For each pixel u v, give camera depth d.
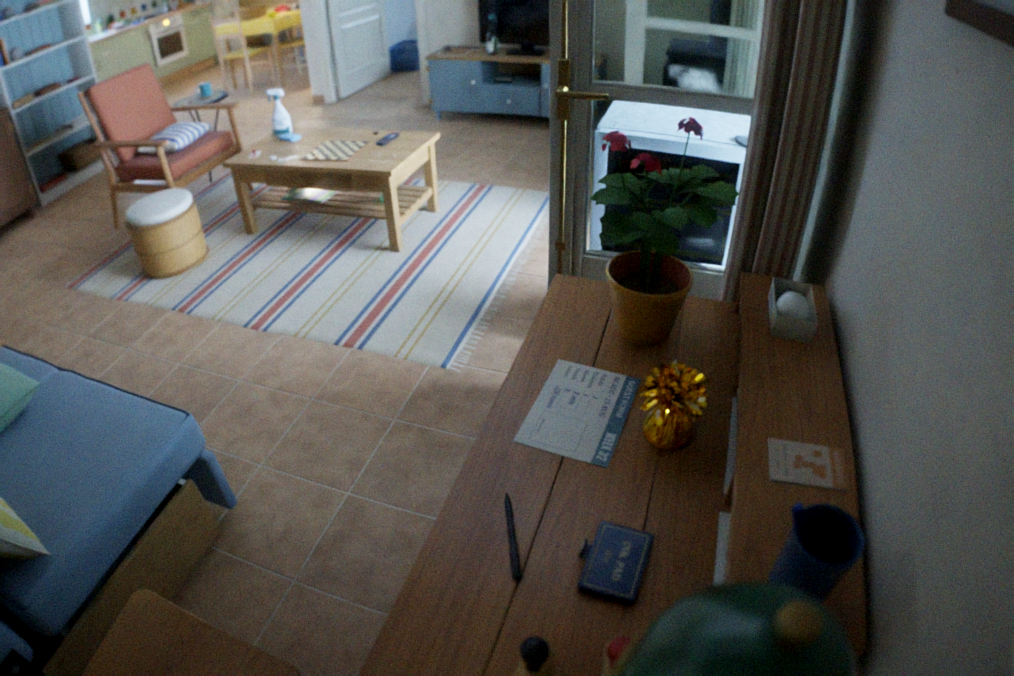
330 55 5.035
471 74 4.267
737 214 1.204
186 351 2.392
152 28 6.393
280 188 3.282
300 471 1.877
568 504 0.833
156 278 2.861
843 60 1.103
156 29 6.459
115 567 1.428
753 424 0.806
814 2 0.844
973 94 0.497
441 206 3.326
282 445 1.967
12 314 2.719
